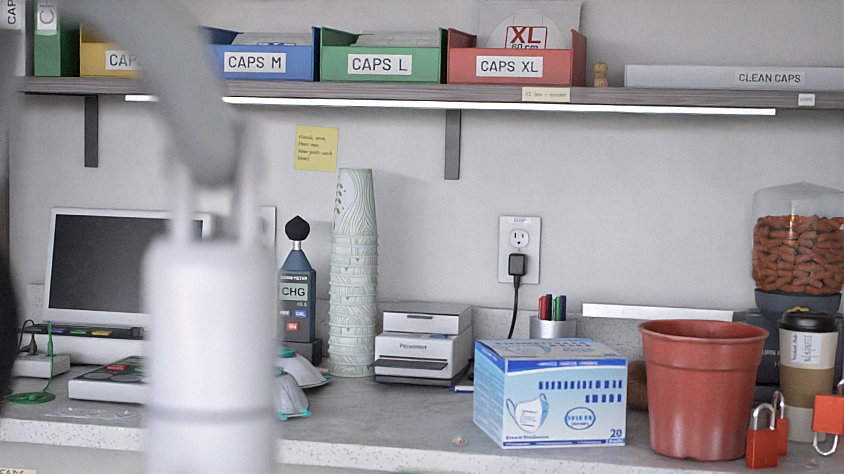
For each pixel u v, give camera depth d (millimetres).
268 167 2428
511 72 2081
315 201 2415
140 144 2474
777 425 1771
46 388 2092
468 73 2095
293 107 2409
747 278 2270
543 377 1783
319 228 2417
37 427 1878
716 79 2044
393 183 2383
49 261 2424
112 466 1892
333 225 2236
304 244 2425
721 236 2274
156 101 415
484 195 2351
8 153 2526
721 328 1846
